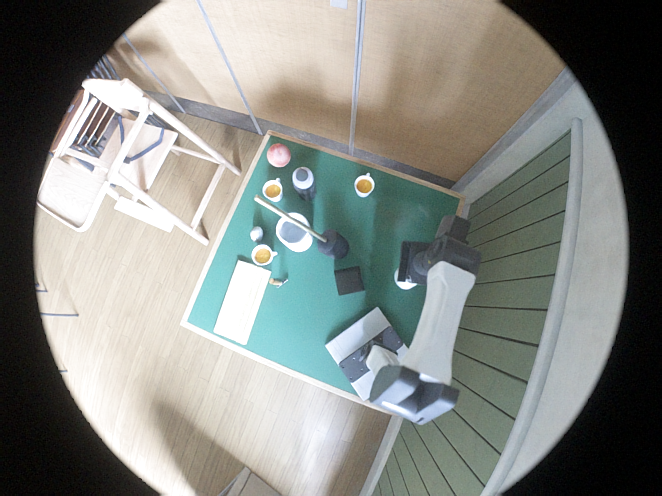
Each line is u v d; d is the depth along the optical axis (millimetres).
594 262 513
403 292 822
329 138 1455
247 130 1724
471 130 997
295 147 928
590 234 550
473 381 821
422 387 394
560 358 521
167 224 1295
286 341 806
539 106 734
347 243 809
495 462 557
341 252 788
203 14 862
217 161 1493
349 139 1394
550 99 684
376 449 1349
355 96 1067
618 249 444
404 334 799
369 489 1210
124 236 1628
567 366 491
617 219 464
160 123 1630
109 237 1631
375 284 830
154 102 936
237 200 898
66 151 908
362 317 807
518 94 753
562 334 543
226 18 865
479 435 674
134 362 1474
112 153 1118
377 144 1343
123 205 1326
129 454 1358
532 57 611
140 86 1560
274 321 818
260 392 1428
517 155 953
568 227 609
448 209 868
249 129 1681
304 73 1040
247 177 913
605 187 525
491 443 610
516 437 518
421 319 415
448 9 597
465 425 758
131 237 1625
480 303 975
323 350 798
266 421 1396
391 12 671
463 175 1307
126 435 1385
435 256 449
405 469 992
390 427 1326
